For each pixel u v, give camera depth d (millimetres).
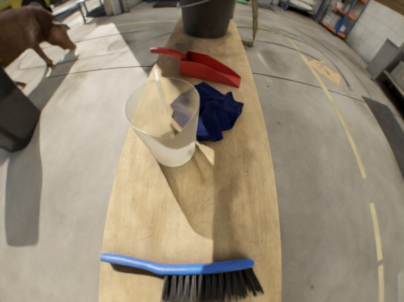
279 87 788
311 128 662
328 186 521
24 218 342
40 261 288
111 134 560
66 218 384
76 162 487
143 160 314
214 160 327
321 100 788
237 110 376
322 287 332
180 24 702
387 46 944
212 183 303
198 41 593
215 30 578
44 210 378
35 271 264
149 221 256
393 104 1036
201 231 257
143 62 813
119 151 528
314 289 331
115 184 282
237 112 355
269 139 606
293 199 491
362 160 601
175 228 255
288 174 537
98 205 427
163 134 348
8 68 882
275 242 252
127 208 263
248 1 2138
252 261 211
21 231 315
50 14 573
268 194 299
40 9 489
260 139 363
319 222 450
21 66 868
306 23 1907
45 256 302
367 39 1418
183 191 290
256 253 241
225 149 342
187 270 196
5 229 294
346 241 410
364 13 1301
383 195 507
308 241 418
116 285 189
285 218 457
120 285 191
